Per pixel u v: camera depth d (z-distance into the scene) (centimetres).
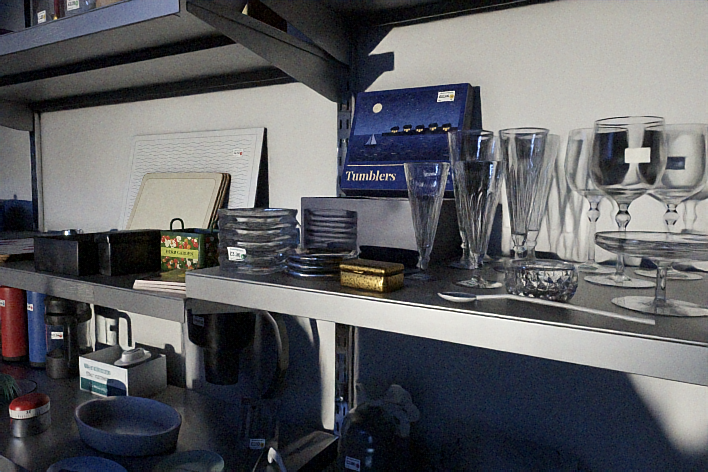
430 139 73.0
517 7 71.3
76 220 129.6
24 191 141.5
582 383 70.3
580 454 71.0
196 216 96.6
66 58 86.0
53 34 67.0
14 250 87.4
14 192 144.3
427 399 82.5
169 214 100.5
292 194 93.8
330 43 79.1
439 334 41.8
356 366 89.1
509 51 72.3
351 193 79.2
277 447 85.2
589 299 44.9
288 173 93.9
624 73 65.2
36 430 89.1
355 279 47.9
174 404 102.5
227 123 100.8
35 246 74.9
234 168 97.8
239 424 86.8
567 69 68.6
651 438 66.4
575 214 69.3
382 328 44.5
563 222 70.1
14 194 144.4
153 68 92.5
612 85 66.0
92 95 119.8
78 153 127.2
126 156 117.7
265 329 99.4
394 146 75.7
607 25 65.8
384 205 63.0
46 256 73.8
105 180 122.3
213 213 95.3
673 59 62.4
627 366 34.9
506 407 75.9
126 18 59.3
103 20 61.5
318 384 93.6
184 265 73.5
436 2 75.2
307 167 91.6
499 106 73.5
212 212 95.0
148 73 96.7
